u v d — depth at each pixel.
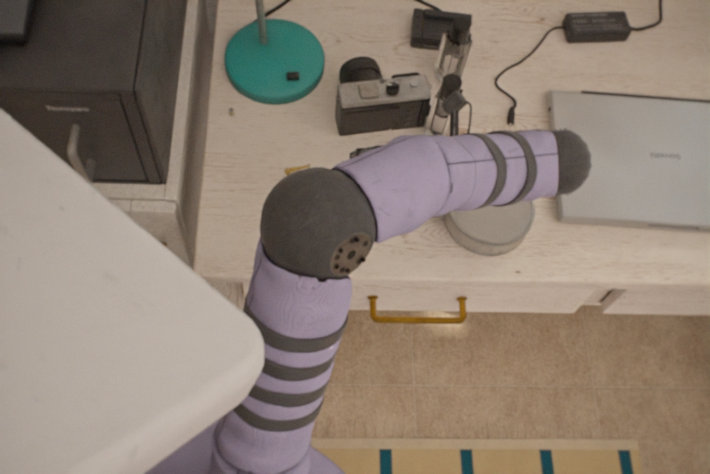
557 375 1.751
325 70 1.160
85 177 0.959
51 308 0.268
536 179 0.766
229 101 1.123
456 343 1.770
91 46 0.885
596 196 1.063
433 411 1.695
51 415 0.231
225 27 1.184
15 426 0.221
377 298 1.086
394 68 1.170
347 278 0.643
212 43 1.418
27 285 0.271
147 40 0.901
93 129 0.933
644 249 1.058
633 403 1.733
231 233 1.028
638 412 1.725
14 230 0.292
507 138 0.760
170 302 0.303
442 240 1.044
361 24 1.205
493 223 1.023
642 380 1.759
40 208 0.311
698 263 1.054
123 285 0.297
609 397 1.736
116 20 0.904
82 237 0.309
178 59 1.123
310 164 1.084
